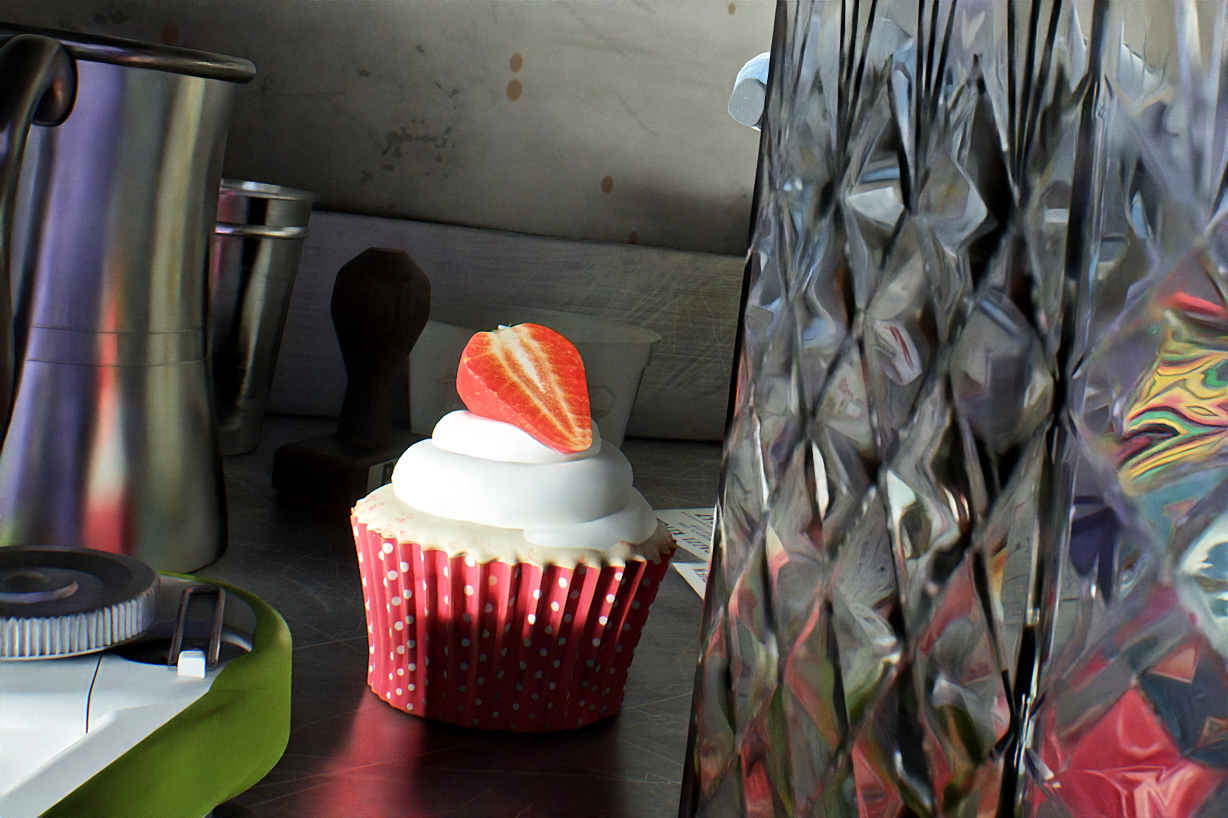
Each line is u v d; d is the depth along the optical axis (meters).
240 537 0.433
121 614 0.239
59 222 0.379
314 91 0.642
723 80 0.714
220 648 0.254
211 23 0.626
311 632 0.362
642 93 0.698
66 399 0.373
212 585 0.273
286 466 0.479
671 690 0.357
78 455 0.372
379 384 0.503
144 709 0.223
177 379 0.398
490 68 0.671
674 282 0.685
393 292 0.498
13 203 0.339
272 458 0.539
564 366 0.349
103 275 0.383
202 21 0.625
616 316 0.674
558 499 0.323
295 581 0.400
